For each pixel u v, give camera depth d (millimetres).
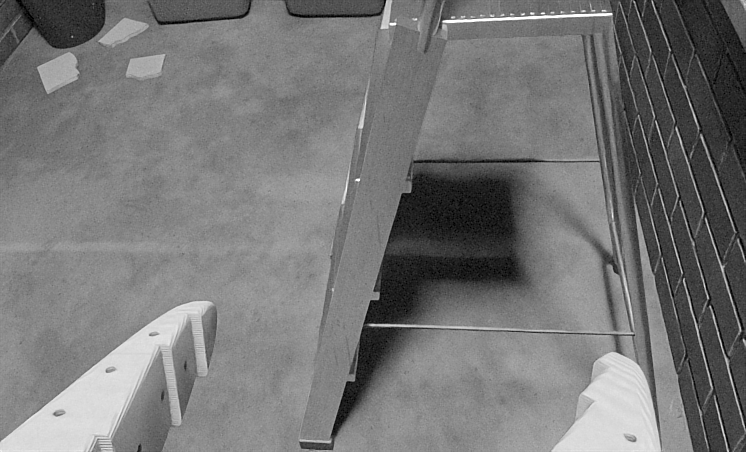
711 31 1073
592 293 1386
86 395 86
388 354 1340
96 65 2193
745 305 940
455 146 1738
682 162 1217
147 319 1468
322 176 1717
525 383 1267
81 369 1398
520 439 1195
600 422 83
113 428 81
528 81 1887
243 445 1245
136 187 1766
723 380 1017
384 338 1366
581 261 1444
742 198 953
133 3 2452
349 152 1769
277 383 1324
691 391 1159
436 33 671
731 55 994
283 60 2096
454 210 1585
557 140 1710
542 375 1274
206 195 1716
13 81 2190
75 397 86
